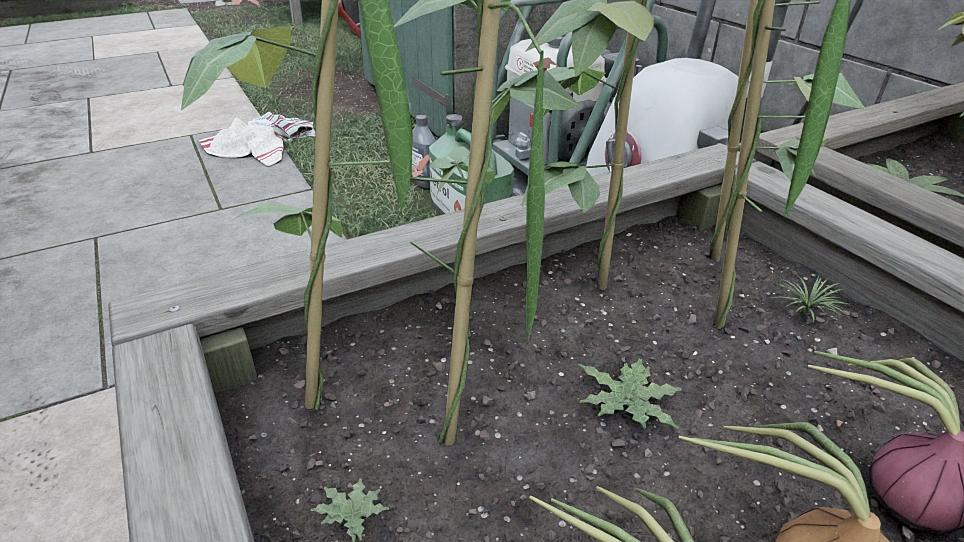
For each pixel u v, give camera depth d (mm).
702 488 445
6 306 1235
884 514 432
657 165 745
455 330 427
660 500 349
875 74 1224
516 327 599
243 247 1436
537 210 347
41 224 1508
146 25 3218
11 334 1164
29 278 1317
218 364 503
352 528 397
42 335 1164
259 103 2219
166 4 3662
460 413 506
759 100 470
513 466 463
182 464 372
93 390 1052
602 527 333
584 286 655
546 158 1571
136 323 482
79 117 2108
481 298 637
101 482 897
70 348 1136
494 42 334
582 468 458
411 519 424
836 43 405
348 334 581
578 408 509
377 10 303
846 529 342
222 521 341
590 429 492
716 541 416
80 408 1015
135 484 360
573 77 562
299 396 516
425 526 423
